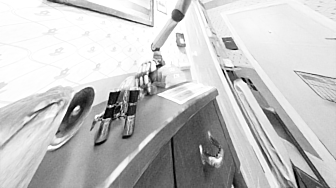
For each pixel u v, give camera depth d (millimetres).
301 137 1721
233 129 1103
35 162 171
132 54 582
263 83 1954
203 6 3158
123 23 626
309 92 1752
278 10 2157
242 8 2488
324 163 1636
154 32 812
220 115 500
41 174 218
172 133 272
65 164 218
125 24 634
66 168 212
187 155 305
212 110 471
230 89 1529
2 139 160
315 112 1708
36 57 360
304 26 1942
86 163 208
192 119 362
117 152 211
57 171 213
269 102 1884
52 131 180
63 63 386
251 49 2153
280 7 2161
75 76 394
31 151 164
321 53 1797
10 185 157
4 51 338
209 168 345
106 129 241
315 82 1752
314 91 1724
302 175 1625
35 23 385
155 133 242
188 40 1242
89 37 464
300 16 2001
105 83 445
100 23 523
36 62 357
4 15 362
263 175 1140
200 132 368
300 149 1595
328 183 1615
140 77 373
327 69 1744
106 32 525
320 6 1955
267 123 1509
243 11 2470
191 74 955
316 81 1751
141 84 360
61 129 277
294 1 2089
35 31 378
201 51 1396
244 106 1461
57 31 406
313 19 1922
